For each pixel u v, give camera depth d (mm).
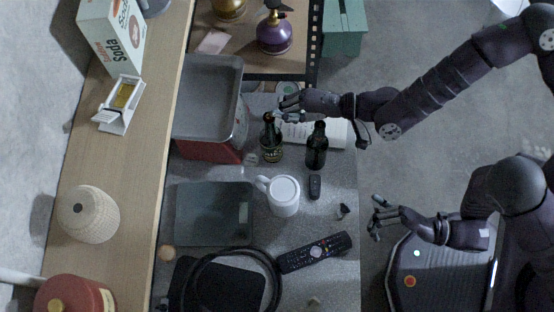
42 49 546
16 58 488
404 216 917
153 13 717
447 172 2054
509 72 2291
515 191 582
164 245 1036
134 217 580
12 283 468
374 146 2119
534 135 2127
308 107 903
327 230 1089
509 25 684
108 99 634
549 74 710
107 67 645
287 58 1222
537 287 801
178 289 1032
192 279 1041
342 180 1143
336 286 1032
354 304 1013
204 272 1048
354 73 2297
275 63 1216
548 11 643
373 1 2510
